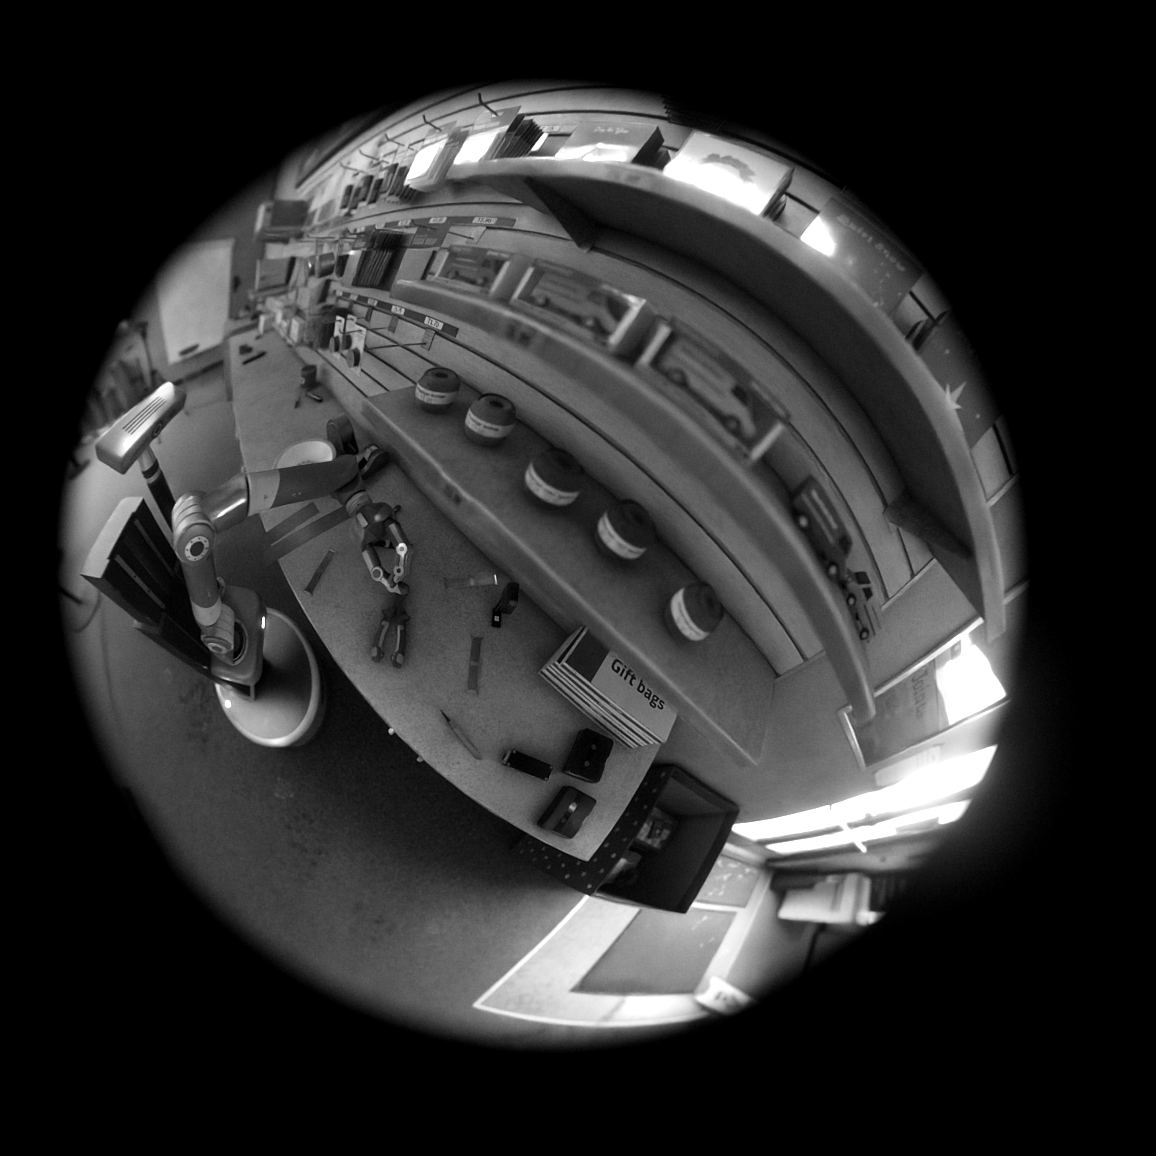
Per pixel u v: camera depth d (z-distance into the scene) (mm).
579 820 475
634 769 622
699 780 838
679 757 826
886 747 280
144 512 153
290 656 869
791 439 299
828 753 447
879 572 263
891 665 272
